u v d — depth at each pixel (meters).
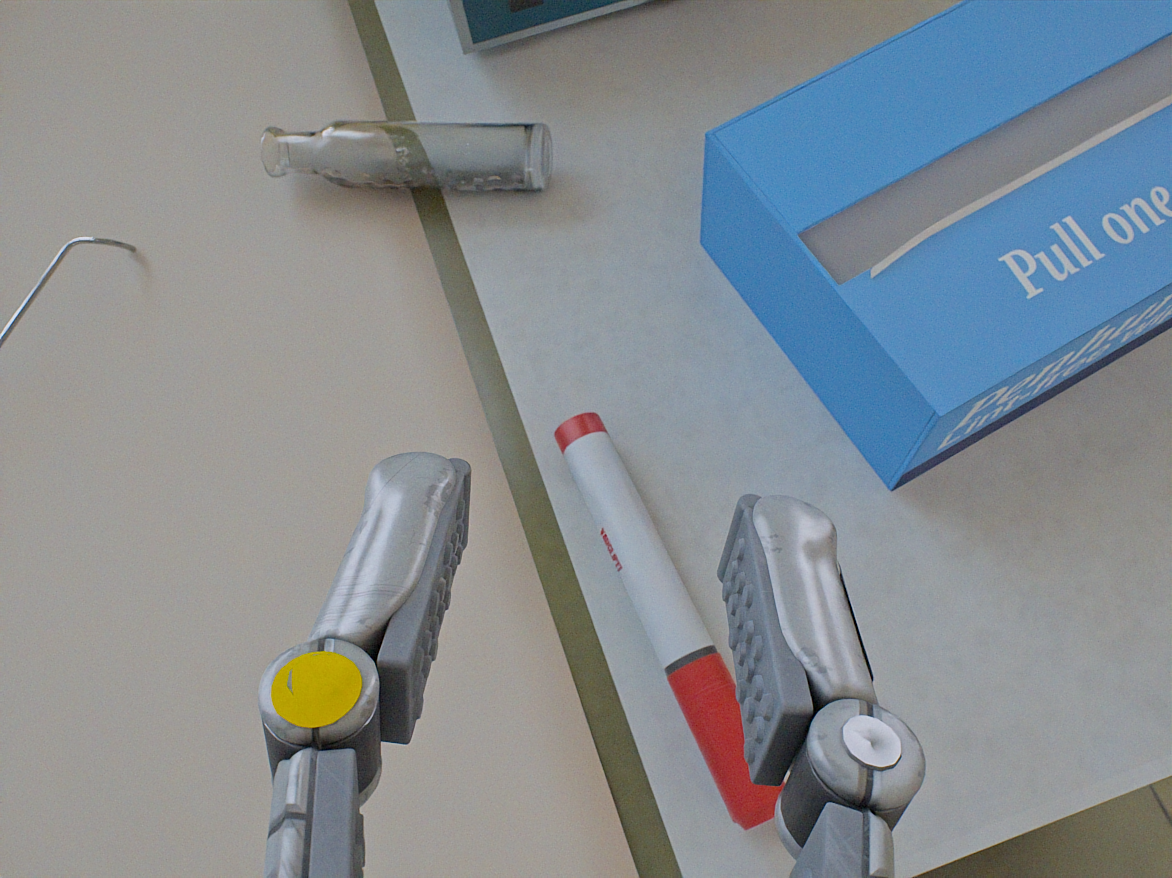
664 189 0.351
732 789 0.246
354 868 0.077
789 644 0.101
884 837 0.083
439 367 0.329
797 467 0.299
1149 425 0.293
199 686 0.290
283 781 0.083
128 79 0.405
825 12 0.380
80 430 0.333
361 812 0.269
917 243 0.259
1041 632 0.271
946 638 0.273
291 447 0.322
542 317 0.333
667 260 0.337
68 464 0.328
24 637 0.302
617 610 0.286
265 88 0.395
